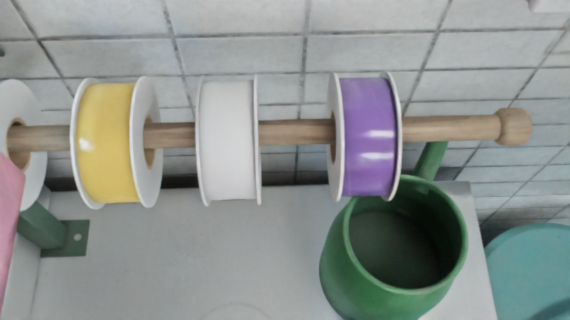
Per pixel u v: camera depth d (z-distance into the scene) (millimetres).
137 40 397
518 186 690
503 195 717
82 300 546
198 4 364
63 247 565
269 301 548
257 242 575
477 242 578
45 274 558
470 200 599
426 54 425
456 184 607
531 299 698
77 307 543
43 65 420
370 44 411
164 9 367
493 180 668
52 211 588
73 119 292
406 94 478
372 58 427
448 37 406
